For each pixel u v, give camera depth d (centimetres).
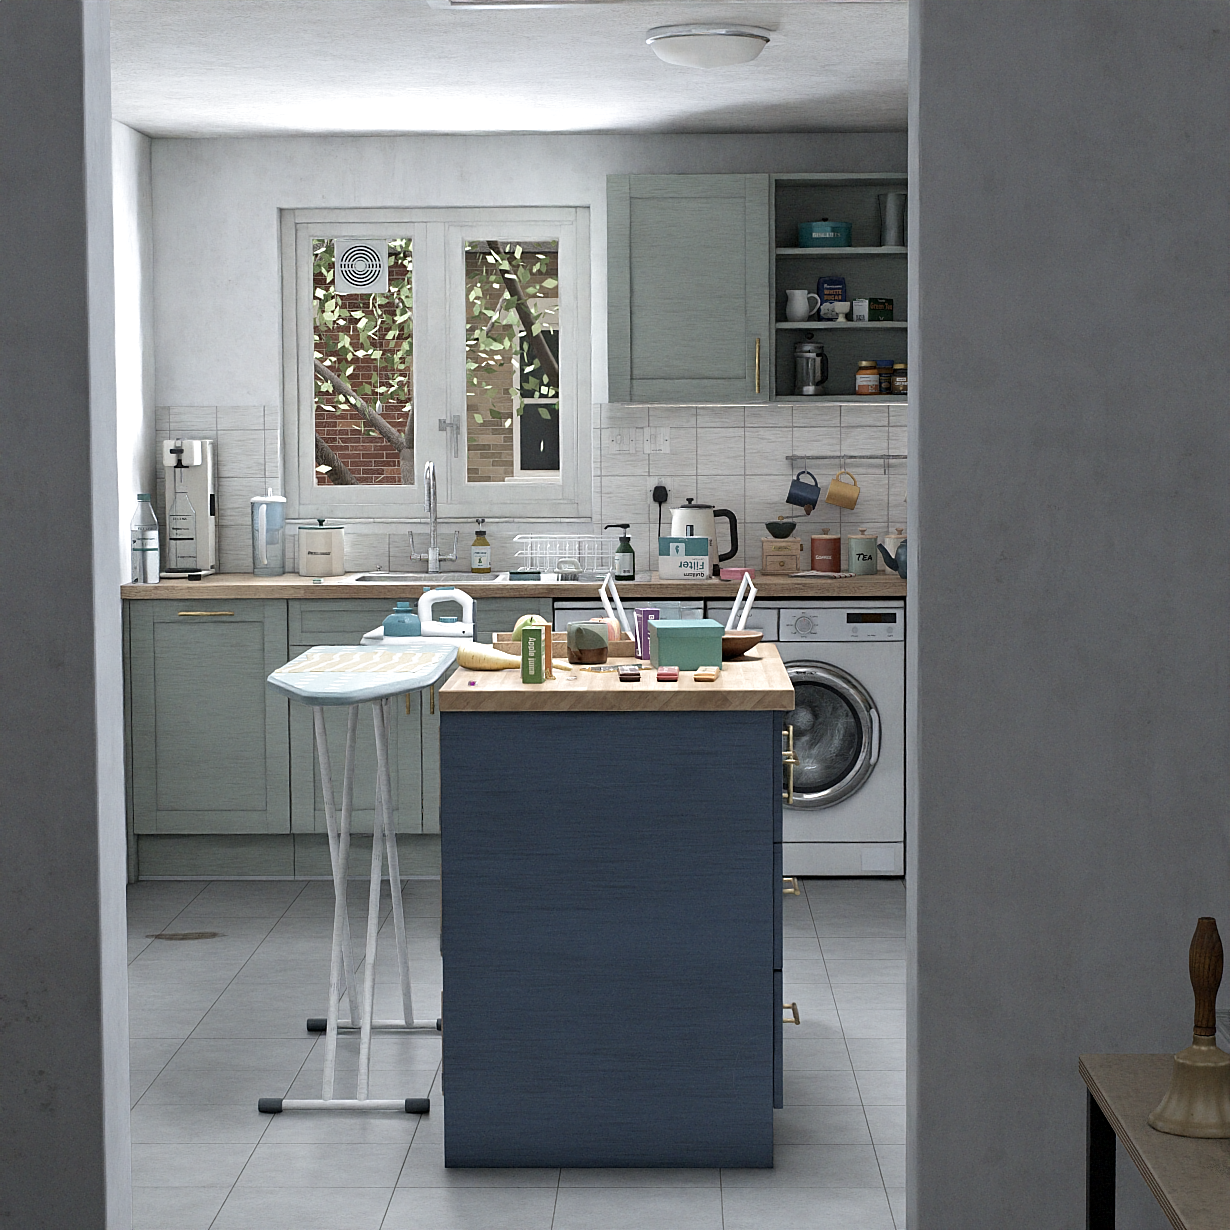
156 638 829.5
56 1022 321.4
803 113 812.7
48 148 314.0
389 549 882.5
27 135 314.0
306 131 856.6
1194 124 310.7
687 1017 515.1
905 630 829.1
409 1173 514.7
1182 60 310.2
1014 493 314.2
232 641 829.0
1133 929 317.5
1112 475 313.8
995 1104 319.4
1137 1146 203.0
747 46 628.5
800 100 778.5
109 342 326.3
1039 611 315.1
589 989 515.1
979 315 312.9
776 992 515.4
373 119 822.6
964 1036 318.9
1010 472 314.1
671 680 521.8
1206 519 313.9
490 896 514.3
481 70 706.0
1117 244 311.9
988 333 313.0
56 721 318.8
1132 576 314.6
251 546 883.5
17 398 316.2
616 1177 511.2
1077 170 311.4
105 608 323.4
